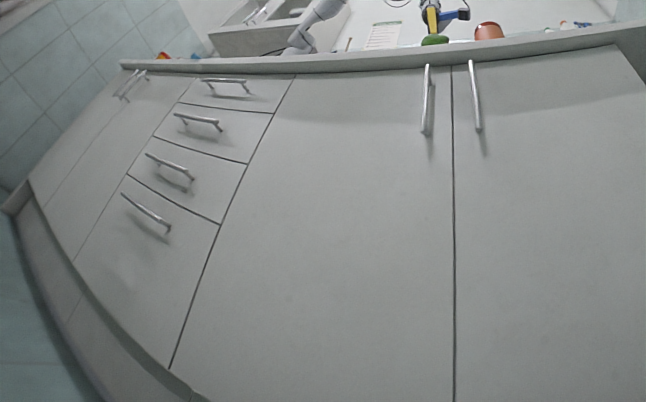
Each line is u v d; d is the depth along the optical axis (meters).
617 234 0.238
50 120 0.395
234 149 0.435
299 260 0.258
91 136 0.396
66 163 0.276
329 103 0.543
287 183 0.375
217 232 0.274
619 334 0.123
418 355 0.149
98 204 0.226
